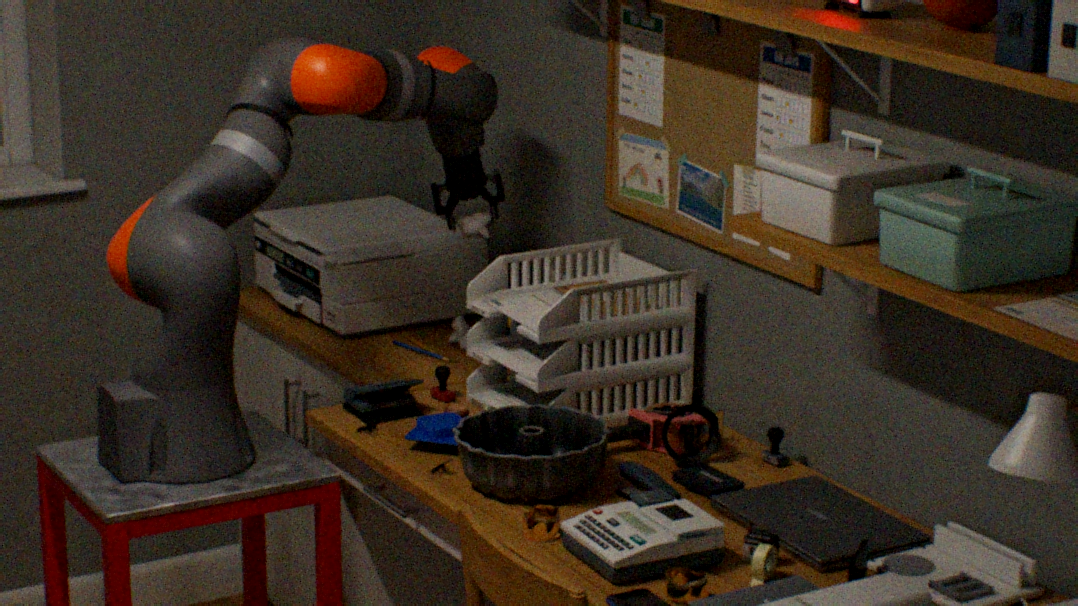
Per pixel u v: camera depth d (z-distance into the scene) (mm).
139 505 3691
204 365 3771
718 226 4035
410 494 3883
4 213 4628
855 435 3799
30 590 4870
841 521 3593
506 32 4614
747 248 3970
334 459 4138
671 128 4122
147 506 3687
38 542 4861
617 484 3800
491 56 4682
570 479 3694
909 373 3651
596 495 3751
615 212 4352
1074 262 3287
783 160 3443
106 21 4634
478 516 3655
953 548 3468
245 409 4930
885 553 3500
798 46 3759
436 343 4547
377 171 5055
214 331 3751
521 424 3890
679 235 4139
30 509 4831
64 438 4829
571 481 3696
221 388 3813
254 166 3812
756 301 3991
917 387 3639
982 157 3425
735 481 3771
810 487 3736
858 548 3382
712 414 3886
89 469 3847
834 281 3787
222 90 4808
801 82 3766
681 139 4099
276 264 4797
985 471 3525
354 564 4248
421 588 4343
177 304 3716
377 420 4087
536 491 3688
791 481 3762
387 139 5047
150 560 5014
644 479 3680
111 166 4723
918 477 3670
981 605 3302
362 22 4938
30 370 4748
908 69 3544
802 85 3764
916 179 3437
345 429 4049
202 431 3792
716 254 4077
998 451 3009
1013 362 3432
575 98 4418
